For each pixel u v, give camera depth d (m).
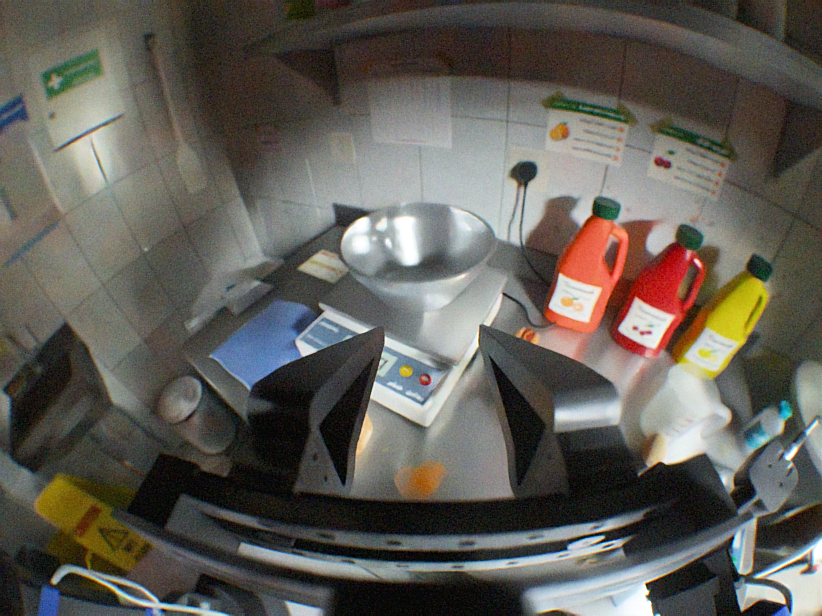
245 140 0.953
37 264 0.537
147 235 0.898
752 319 0.340
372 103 0.629
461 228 0.558
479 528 0.050
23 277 0.496
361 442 0.426
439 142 0.616
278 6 0.530
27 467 0.369
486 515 0.053
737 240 0.364
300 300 0.704
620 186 0.466
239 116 0.885
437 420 0.465
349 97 0.647
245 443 0.068
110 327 0.848
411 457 0.423
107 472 0.873
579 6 0.196
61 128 0.424
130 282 0.888
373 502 0.059
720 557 0.071
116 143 0.663
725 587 0.058
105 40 0.399
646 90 0.332
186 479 0.058
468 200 0.676
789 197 0.248
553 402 0.068
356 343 0.116
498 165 0.583
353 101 0.650
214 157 1.027
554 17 0.265
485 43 0.426
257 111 0.828
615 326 0.532
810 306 0.287
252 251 1.374
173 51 0.668
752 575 0.061
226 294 0.690
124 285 0.868
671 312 0.421
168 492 0.054
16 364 0.430
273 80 0.713
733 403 0.385
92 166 0.620
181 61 0.716
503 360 0.107
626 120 0.385
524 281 0.699
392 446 0.438
